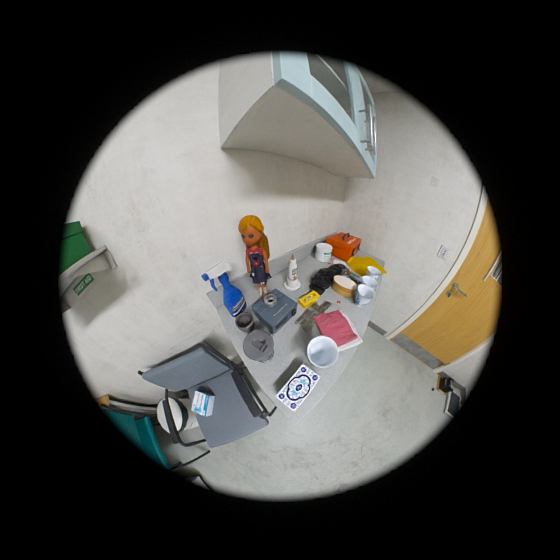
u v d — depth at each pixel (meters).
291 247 0.609
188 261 0.291
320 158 0.309
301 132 0.147
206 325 0.442
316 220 0.650
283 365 0.263
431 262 0.392
